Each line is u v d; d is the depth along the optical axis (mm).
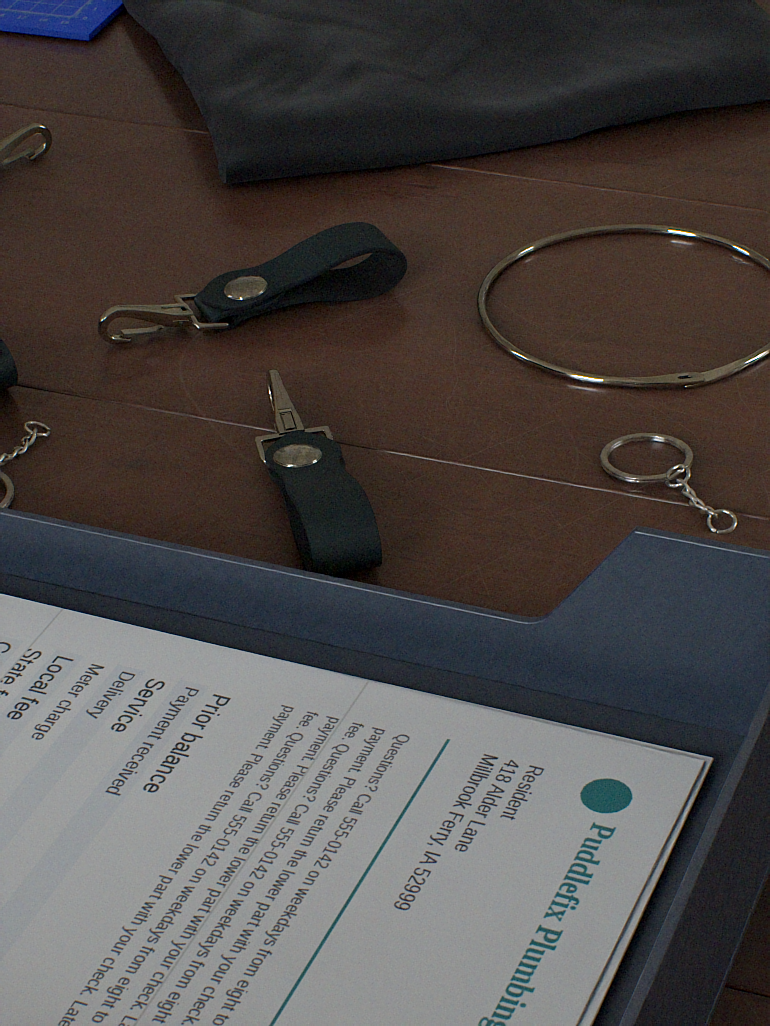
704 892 535
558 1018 566
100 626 693
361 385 811
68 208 921
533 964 580
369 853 613
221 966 583
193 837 620
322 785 635
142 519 752
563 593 714
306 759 643
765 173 925
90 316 854
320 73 974
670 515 744
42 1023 569
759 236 885
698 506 742
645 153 942
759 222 894
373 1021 567
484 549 733
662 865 608
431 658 679
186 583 698
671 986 520
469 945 586
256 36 997
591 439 780
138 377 820
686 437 779
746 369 811
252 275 849
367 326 842
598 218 901
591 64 981
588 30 1010
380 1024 566
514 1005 569
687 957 531
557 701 667
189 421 796
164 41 1009
